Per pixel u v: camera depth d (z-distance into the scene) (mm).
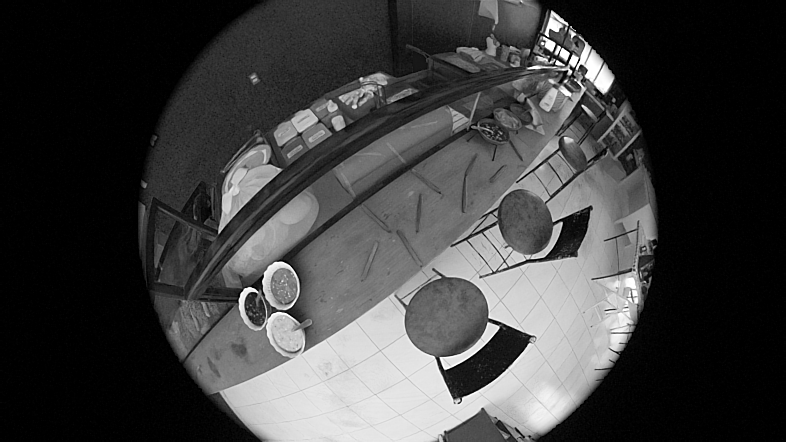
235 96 889
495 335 555
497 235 1485
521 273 1356
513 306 1266
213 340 344
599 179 1666
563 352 994
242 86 867
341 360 1181
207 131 892
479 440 516
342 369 1150
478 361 484
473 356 533
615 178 1621
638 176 973
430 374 1119
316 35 898
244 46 554
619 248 1265
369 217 491
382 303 1348
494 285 1344
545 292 1269
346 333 1267
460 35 1499
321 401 1004
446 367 1134
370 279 437
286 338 341
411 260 449
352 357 1192
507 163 537
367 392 1066
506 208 788
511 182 512
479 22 1299
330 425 877
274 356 357
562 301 1209
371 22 1011
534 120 564
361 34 1107
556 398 735
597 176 1685
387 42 1319
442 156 549
